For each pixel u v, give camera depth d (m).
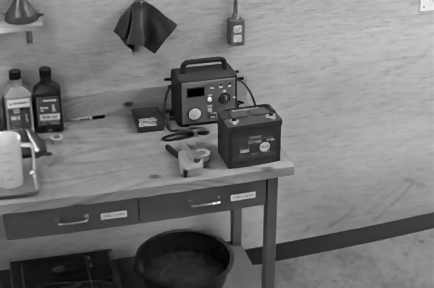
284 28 3.261
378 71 3.486
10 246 3.145
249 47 3.234
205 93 3.018
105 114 3.095
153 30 3.041
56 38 2.946
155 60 3.112
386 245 3.764
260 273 3.536
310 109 3.427
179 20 3.094
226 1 3.137
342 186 3.621
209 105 3.039
